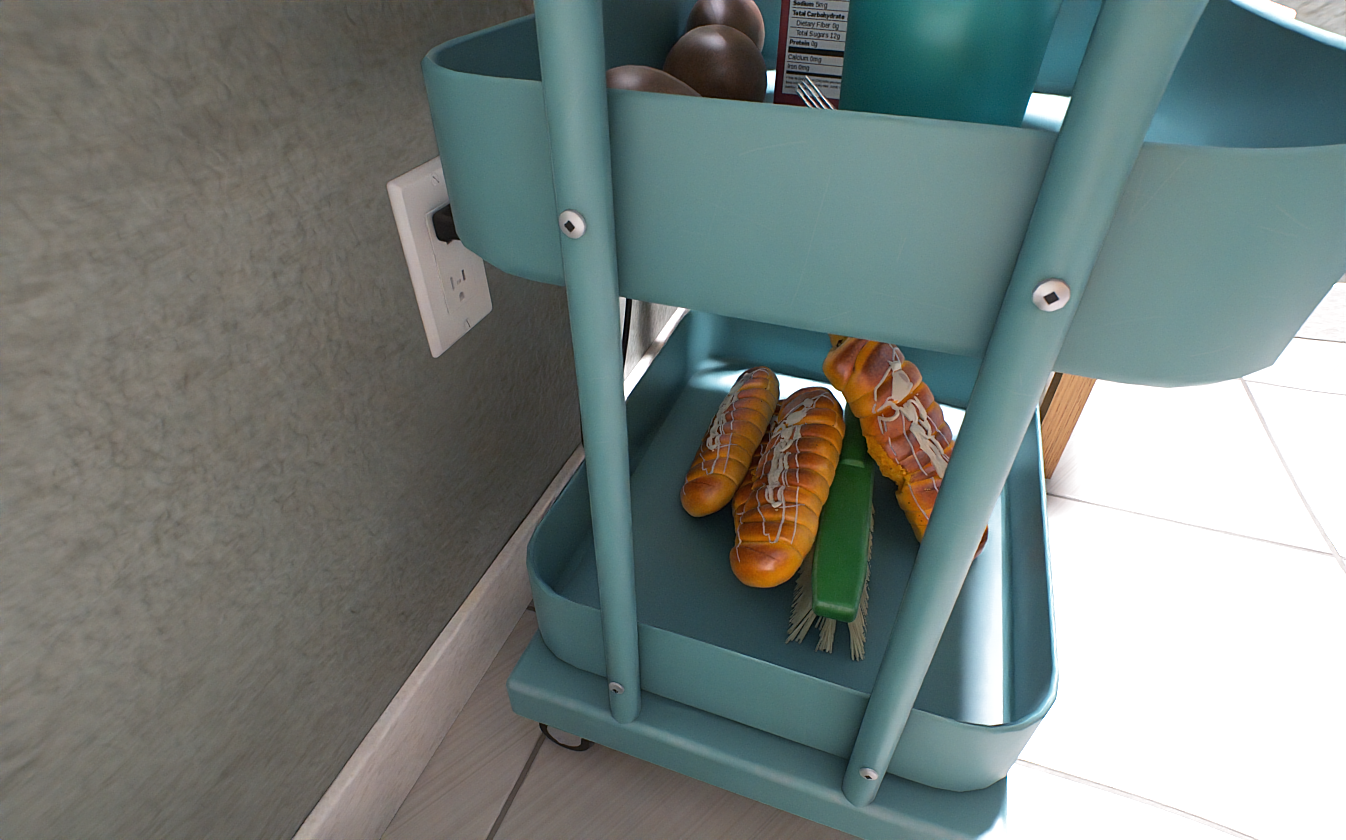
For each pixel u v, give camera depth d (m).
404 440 0.447
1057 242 0.190
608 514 0.326
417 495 0.473
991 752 0.376
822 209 0.226
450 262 0.443
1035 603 0.452
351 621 0.437
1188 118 0.371
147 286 0.274
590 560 0.542
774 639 0.488
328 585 0.410
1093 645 0.629
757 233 0.238
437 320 0.444
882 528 0.570
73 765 0.291
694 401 0.706
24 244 0.236
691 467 0.590
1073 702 0.586
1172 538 0.729
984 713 0.447
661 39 0.490
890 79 0.244
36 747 0.278
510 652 0.621
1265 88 0.298
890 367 0.510
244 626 0.357
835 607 0.439
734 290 0.254
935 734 0.375
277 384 0.344
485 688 0.595
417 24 0.381
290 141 0.321
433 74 0.252
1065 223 0.186
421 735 0.525
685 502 0.560
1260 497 0.777
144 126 0.261
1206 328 0.210
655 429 0.666
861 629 0.478
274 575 0.369
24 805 0.282
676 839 0.503
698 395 0.714
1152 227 0.197
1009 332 0.211
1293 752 0.557
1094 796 0.526
